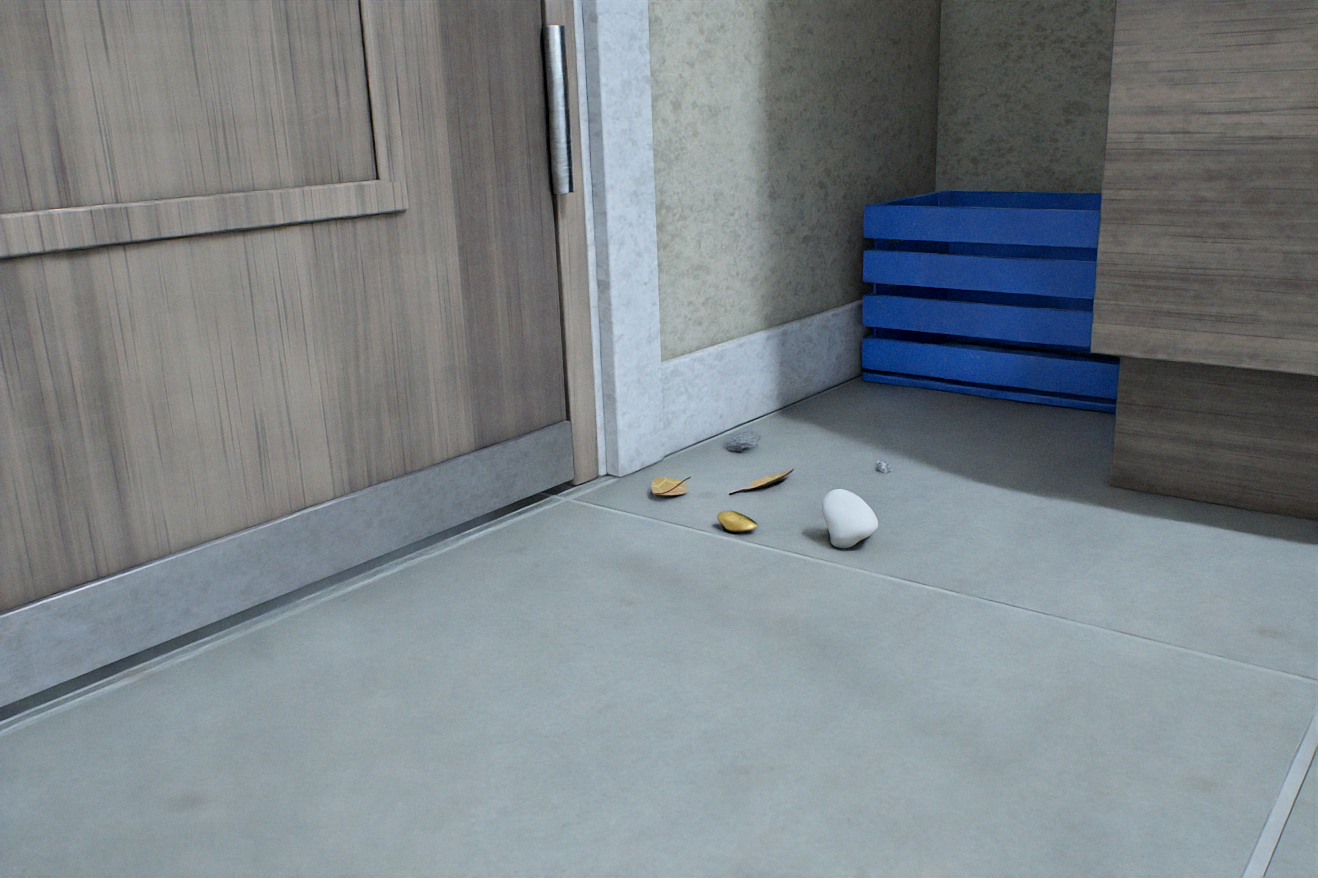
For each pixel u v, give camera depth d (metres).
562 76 0.697
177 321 0.539
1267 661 0.514
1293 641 0.532
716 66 0.839
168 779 0.454
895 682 0.508
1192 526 0.674
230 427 0.569
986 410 0.937
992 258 0.941
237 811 0.431
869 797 0.425
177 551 0.557
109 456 0.523
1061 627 0.554
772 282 0.941
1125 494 0.732
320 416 0.611
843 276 1.033
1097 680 0.503
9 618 0.494
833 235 1.008
